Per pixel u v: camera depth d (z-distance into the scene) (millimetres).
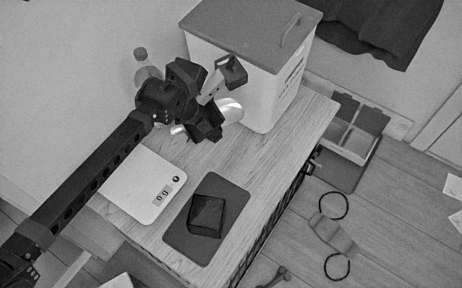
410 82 1414
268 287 1329
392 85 1477
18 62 655
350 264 1395
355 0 1212
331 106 1064
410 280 1364
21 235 443
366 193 1543
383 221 1480
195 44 850
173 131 831
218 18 829
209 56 855
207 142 1004
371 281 1363
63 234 1137
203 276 824
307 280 1366
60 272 1384
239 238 868
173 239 866
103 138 988
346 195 1539
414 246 1428
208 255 847
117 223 888
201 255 847
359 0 1200
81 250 1426
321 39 1515
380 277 1370
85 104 860
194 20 826
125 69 922
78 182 501
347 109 1590
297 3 854
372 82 1528
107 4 766
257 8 846
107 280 1369
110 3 772
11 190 795
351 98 1535
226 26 816
